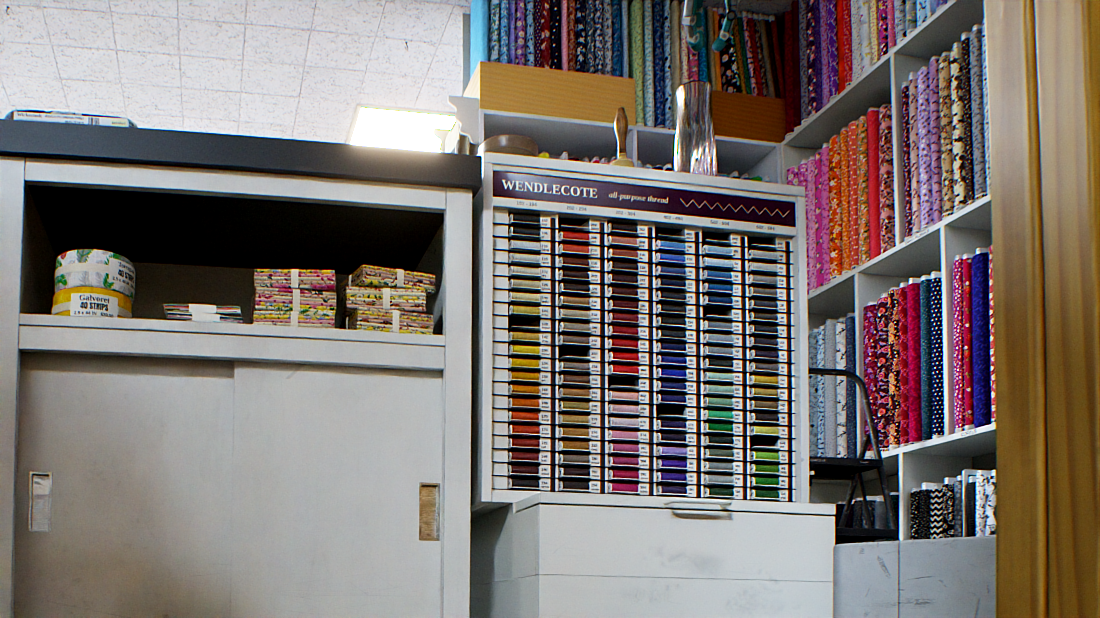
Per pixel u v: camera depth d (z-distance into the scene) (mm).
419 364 1660
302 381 1652
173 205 1756
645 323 1770
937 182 3266
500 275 1727
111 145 1571
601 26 4122
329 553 1656
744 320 1799
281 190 1628
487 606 1859
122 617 1625
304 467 1651
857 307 3698
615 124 1850
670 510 1606
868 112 3630
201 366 1648
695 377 1783
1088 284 393
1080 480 397
